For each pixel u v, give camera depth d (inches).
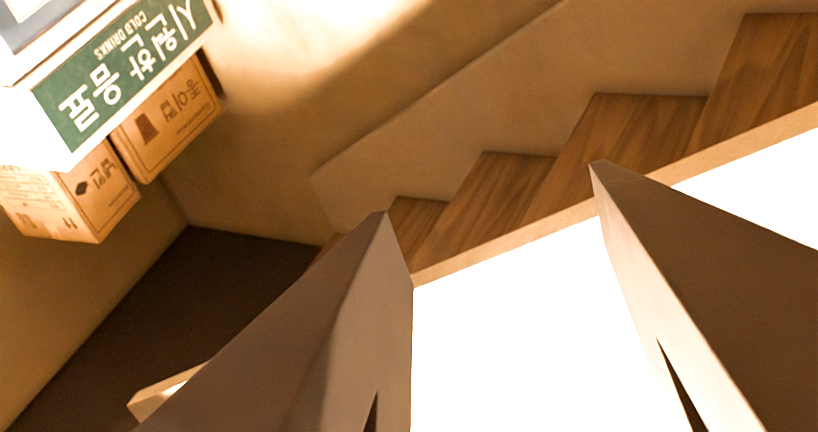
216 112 100.78
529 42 74.68
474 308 45.28
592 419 47.16
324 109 96.15
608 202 2.99
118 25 81.67
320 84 93.66
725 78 58.53
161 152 95.08
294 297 2.88
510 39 76.12
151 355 108.93
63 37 77.00
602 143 69.36
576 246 38.40
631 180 2.98
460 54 81.60
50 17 81.74
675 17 66.65
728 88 57.63
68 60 77.54
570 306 41.45
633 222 2.69
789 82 56.26
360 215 103.39
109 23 80.94
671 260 2.42
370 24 84.35
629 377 43.06
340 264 3.03
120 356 110.51
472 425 53.90
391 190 97.39
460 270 43.79
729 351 1.98
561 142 80.71
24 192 89.43
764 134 31.24
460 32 79.81
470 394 51.45
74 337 113.37
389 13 82.27
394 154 92.97
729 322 2.08
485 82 80.09
